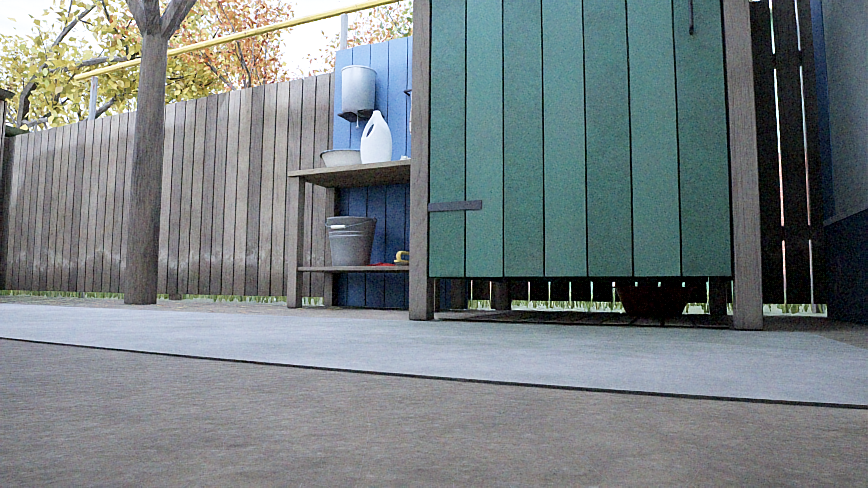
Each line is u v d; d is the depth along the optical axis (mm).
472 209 1841
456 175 1872
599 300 2805
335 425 437
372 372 705
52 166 4771
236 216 3833
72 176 4638
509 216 1787
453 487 302
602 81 1694
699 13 1592
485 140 1839
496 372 703
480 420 460
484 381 644
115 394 542
